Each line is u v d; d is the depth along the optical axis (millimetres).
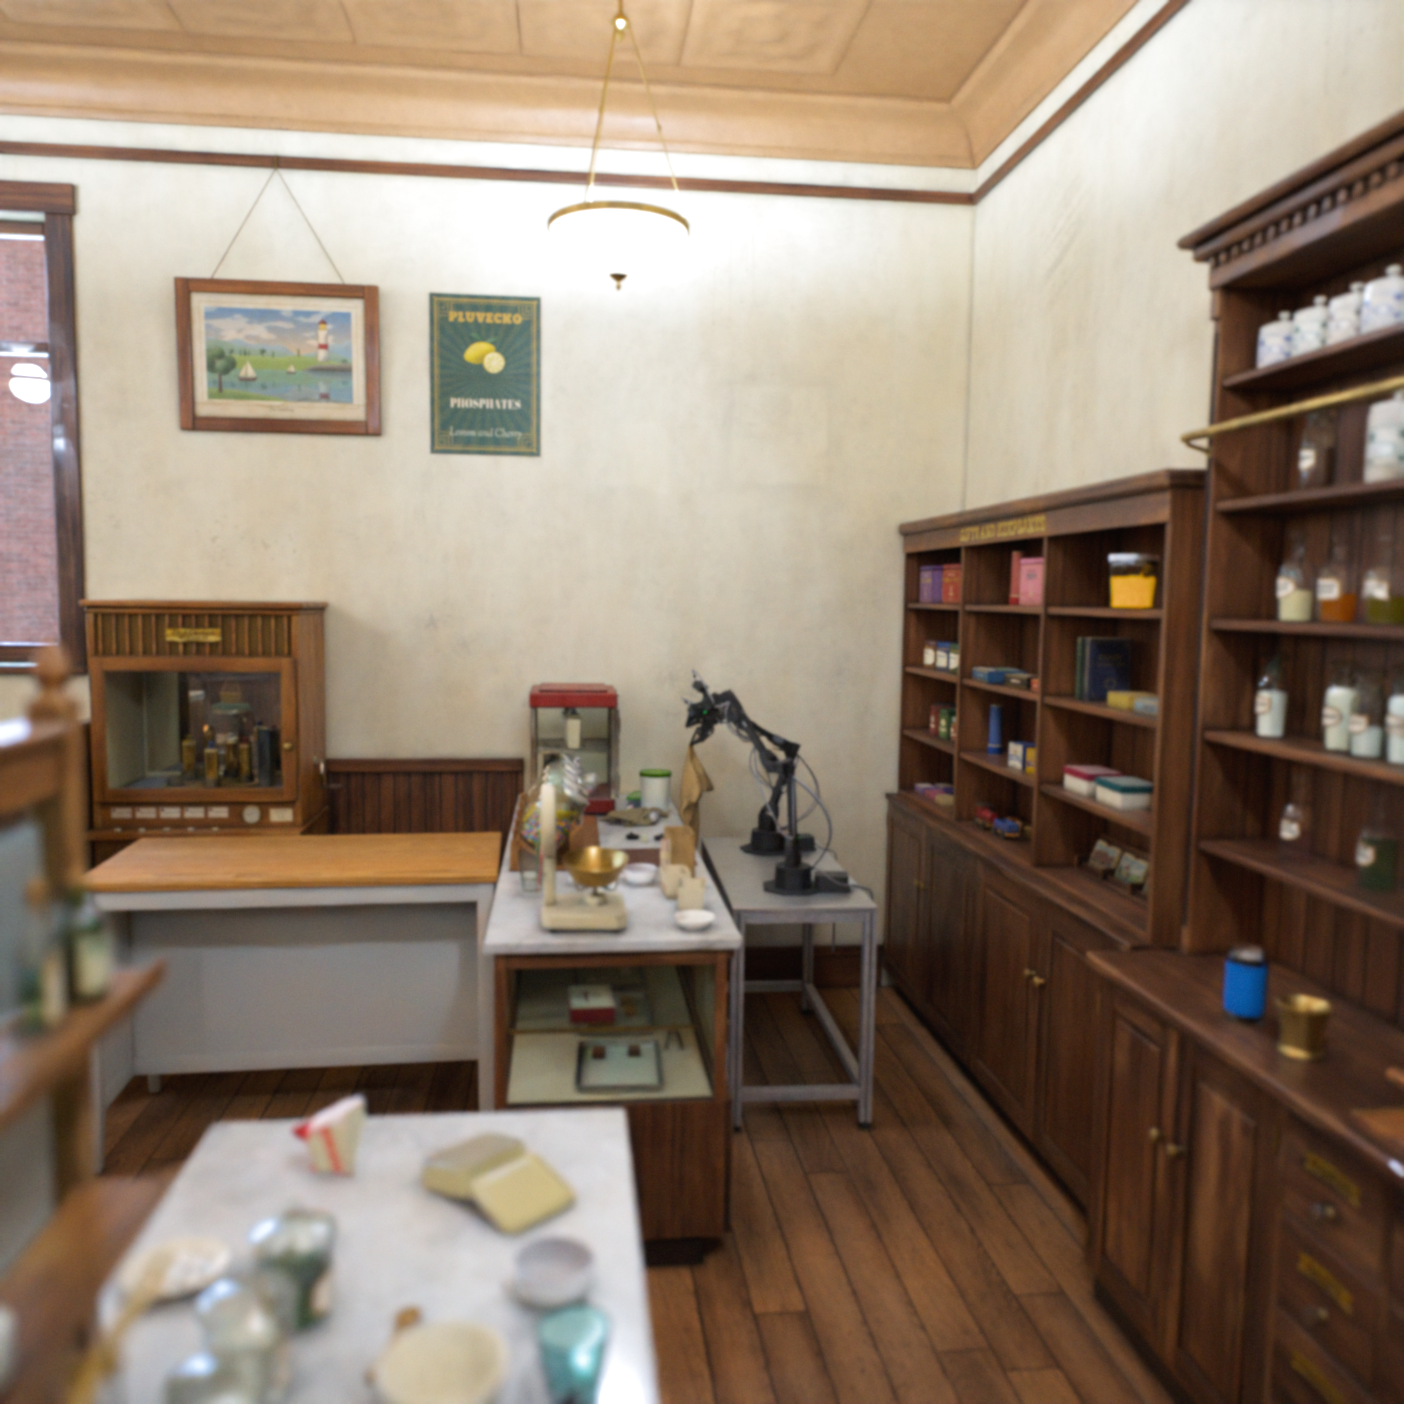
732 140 4738
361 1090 4024
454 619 4826
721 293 4825
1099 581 3548
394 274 4674
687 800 4428
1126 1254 2672
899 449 4968
